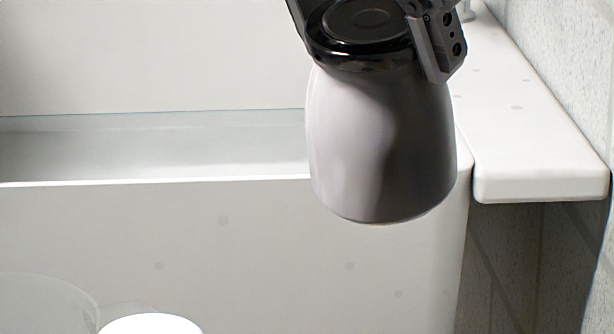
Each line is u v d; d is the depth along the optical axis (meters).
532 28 1.564
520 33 1.618
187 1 2.133
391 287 1.312
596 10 1.328
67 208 1.256
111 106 2.167
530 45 1.576
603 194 1.294
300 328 1.320
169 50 2.151
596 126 1.340
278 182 1.263
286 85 2.181
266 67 2.171
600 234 1.337
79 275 1.281
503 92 1.468
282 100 2.187
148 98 2.169
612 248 1.301
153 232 1.271
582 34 1.376
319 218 1.280
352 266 1.300
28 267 1.274
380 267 1.303
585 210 1.384
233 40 2.155
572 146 1.333
